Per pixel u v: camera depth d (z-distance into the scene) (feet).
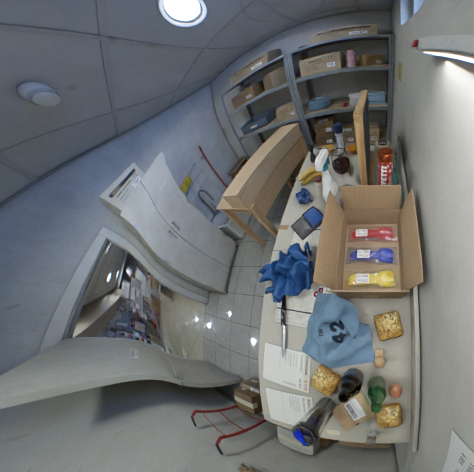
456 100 0.574
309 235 2.230
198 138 2.270
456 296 0.836
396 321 1.689
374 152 2.843
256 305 4.709
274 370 1.566
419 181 1.590
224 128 3.705
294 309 1.858
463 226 0.753
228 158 5.015
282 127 3.739
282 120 3.783
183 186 2.521
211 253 3.974
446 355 0.899
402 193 2.420
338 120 5.197
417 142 1.525
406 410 1.440
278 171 3.834
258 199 3.407
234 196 2.670
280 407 1.380
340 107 3.793
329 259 1.567
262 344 1.685
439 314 1.085
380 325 1.678
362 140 1.593
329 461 1.975
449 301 0.927
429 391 1.121
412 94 1.422
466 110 0.524
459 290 0.803
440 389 0.908
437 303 1.138
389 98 3.479
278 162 3.646
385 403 1.480
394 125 3.683
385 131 5.402
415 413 1.253
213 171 4.283
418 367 1.437
